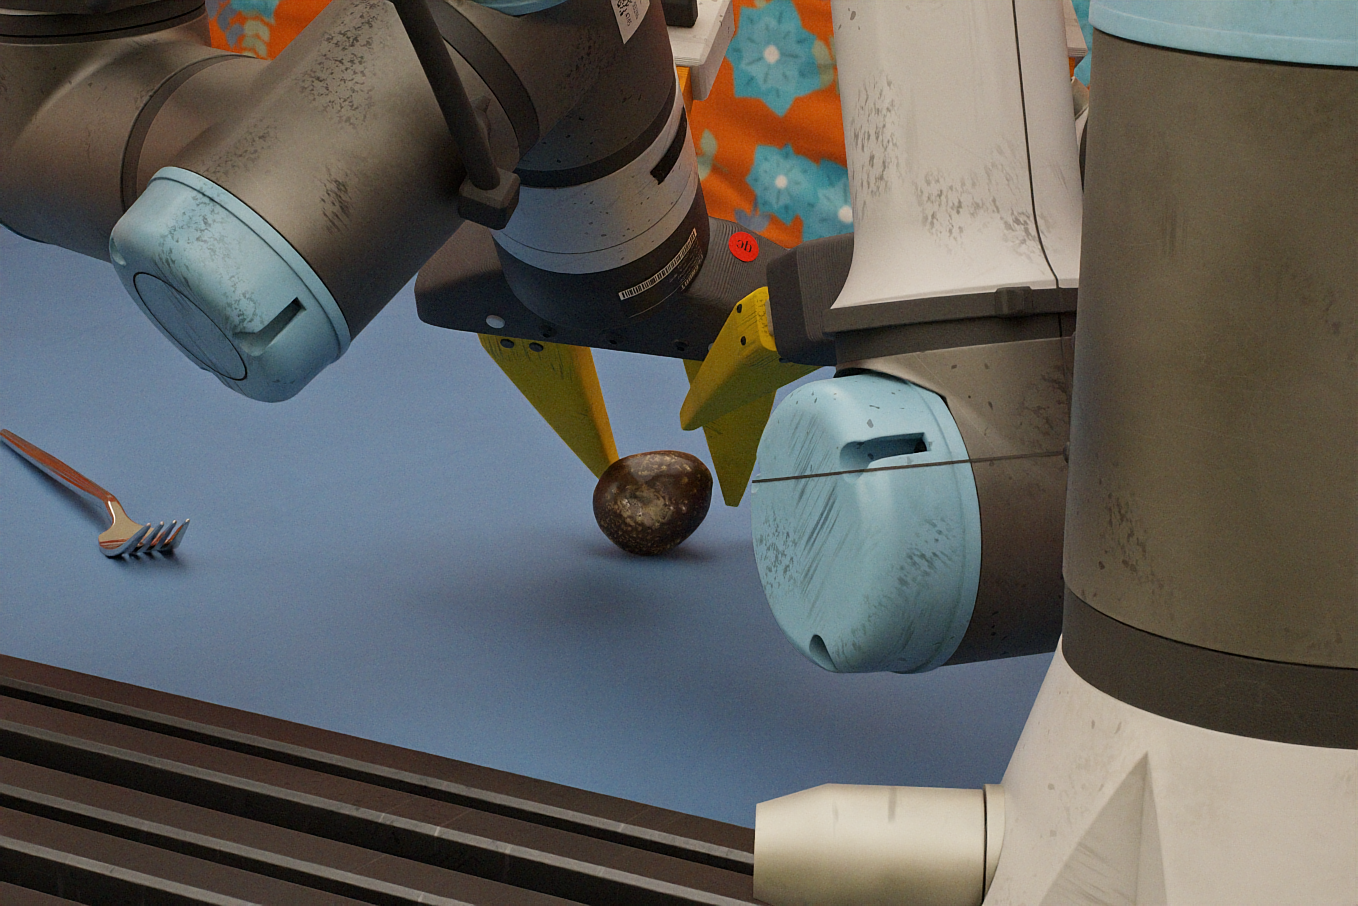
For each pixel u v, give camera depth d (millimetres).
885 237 683
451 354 1330
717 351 908
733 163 1576
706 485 1049
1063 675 545
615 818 712
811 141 1552
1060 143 684
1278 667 508
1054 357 670
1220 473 505
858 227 694
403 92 805
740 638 972
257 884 670
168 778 740
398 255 811
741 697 919
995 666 952
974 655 681
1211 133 495
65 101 865
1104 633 530
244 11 1708
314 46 814
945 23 675
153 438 1186
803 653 687
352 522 1084
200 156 802
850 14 688
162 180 804
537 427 1216
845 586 665
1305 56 484
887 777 859
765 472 693
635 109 868
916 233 678
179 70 843
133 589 1005
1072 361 672
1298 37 484
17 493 1109
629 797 840
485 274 961
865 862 551
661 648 961
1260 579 505
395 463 1160
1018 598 669
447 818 709
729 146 1576
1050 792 538
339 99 802
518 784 731
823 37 1537
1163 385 510
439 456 1171
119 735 756
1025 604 671
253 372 805
